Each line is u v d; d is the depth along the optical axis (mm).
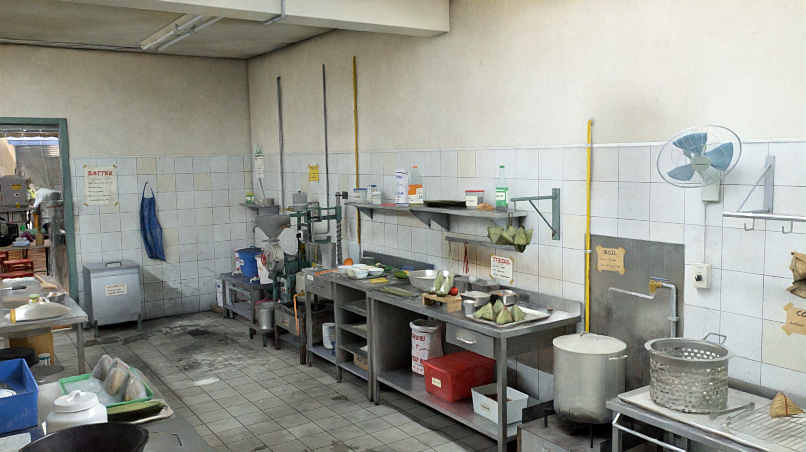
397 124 5451
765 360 3095
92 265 7037
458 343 3956
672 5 3352
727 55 3139
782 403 2804
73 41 6583
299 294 5782
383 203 5616
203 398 5062
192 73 7660
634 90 3568
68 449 2067
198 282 7872
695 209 3326
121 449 2086
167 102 7534
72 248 7104
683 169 3101
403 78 5333
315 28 6102
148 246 7525
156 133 7494
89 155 7140
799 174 2914
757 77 3032
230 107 7928
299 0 4166
